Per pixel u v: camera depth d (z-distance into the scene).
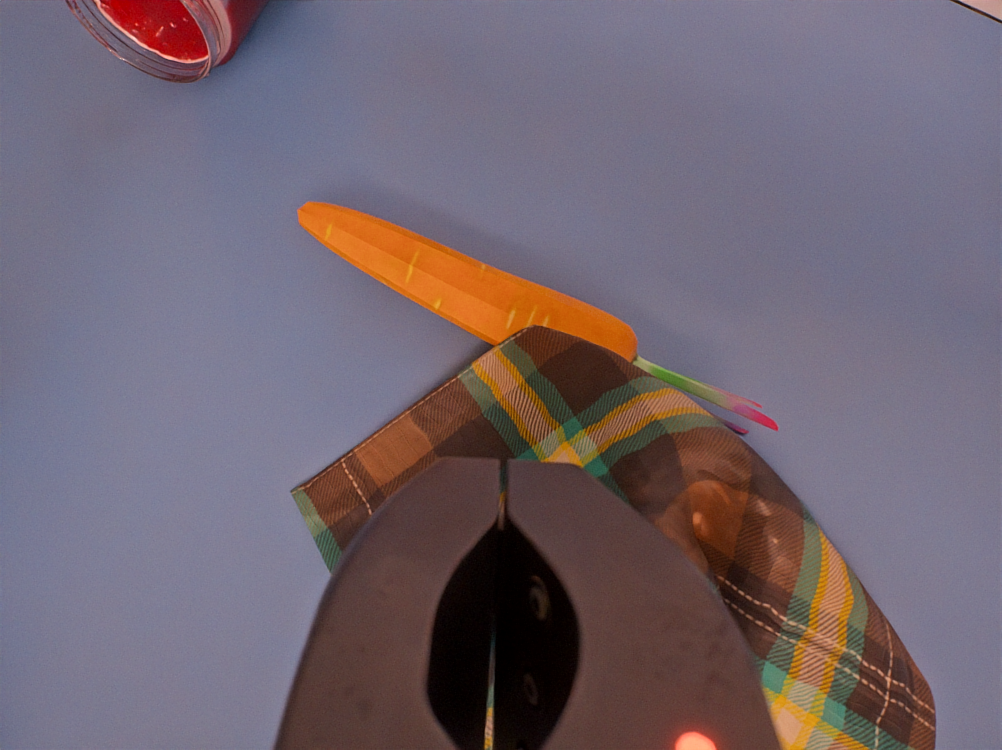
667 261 0.312
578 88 0.354
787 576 0.233
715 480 0.242
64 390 0.289
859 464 0.274
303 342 0.297
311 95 0.353
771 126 0.343
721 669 0.104
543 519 0.136
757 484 0.235
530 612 0.134
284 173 0.333
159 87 0.356
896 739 0.227
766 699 0.101
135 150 0.340
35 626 0.252
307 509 0.266
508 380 0.271
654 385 0.251
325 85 0.356
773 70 0.357
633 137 0.341
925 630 0.249
